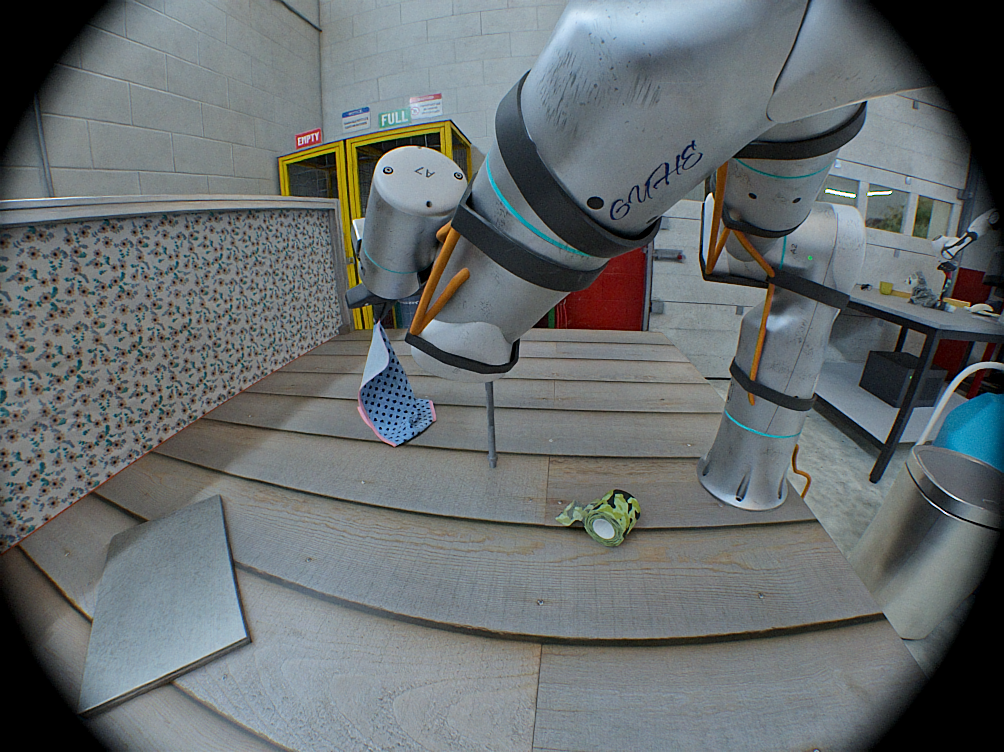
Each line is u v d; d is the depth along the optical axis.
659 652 0.266
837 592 0.269
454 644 0.296
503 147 0.154
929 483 0.551
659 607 0.313
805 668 0.210
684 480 0.502
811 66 0.066
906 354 1.546
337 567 0.384
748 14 0.065
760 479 0.409
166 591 0.298
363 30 1.896
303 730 0.204
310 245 1.179
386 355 0.607
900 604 0.581
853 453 1.467
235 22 1.218
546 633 0.303
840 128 0.141
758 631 0.259
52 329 0.392
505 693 0.247
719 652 0.251
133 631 0.241
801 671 0.209
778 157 0.179
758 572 0.324
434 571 0.385
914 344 2.048
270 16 1.430
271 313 1.016
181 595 0.298
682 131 0.105
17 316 0.330
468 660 0.280
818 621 0.247
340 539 0.428
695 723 0.197
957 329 0.864
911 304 1.297
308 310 1.207
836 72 0.063
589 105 0.112
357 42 1.940
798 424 0.374
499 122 0.153
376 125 2.205
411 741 0.206
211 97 1.241
